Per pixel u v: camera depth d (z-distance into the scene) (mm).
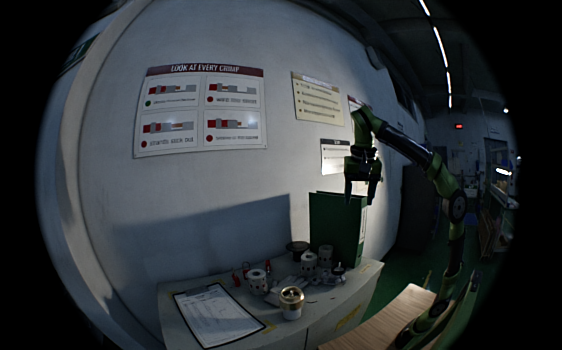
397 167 1709
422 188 1566
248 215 742
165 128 533
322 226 754
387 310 390
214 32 572
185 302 409
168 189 559
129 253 437
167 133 540
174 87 528
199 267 620
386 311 387
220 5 528
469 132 2134
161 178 542
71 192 171
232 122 681
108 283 281
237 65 665
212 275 630
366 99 1277
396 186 1704
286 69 815
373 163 359
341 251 665
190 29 492
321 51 972
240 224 723
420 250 1514
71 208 153
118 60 285
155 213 528
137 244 469
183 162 589
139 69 405
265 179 780
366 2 699
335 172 1024
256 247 767
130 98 418
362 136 339
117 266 375
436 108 3580
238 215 718
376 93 1424
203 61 580
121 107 398
